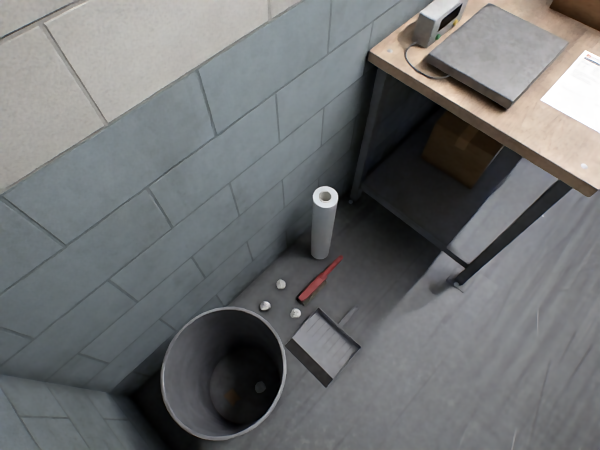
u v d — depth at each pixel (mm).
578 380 1606
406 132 2158
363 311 1737
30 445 779
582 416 1544
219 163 1009
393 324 1711
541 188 2051
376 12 1119
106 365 1246
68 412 1021
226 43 770
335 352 1650
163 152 830
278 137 1151
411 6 1257
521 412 1549
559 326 1711
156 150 811
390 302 1757
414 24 1285
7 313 787
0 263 698
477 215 1972
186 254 1180
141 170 815
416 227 1759
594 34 1267
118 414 1306
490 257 1509
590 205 2002
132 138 744
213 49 754
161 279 1163
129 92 675
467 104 1118
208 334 1367
